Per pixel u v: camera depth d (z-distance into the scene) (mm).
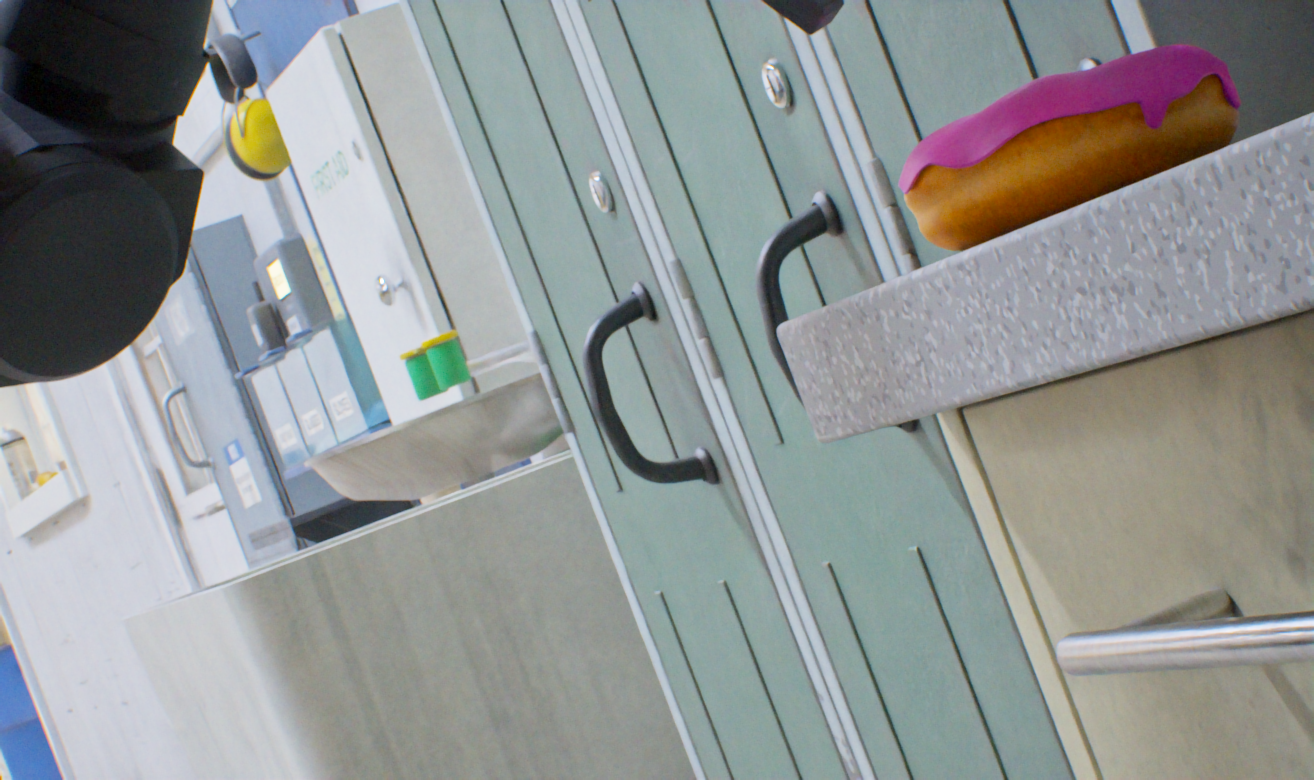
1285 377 882
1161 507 979
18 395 9129
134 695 8207
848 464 1608
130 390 6696
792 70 1498
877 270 1490
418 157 3655
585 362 1790
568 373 1987
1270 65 1191
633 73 1688
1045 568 1074
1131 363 965
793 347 1090
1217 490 942
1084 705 1084
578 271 1898
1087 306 877
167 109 1168
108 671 8503
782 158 1547
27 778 13379
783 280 1601
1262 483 916
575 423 2011
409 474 3281
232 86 4577
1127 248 844
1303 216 757
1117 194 840
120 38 1141
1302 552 908
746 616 1837
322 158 3840
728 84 1577
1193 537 967
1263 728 969
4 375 1149
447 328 3645
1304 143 745
